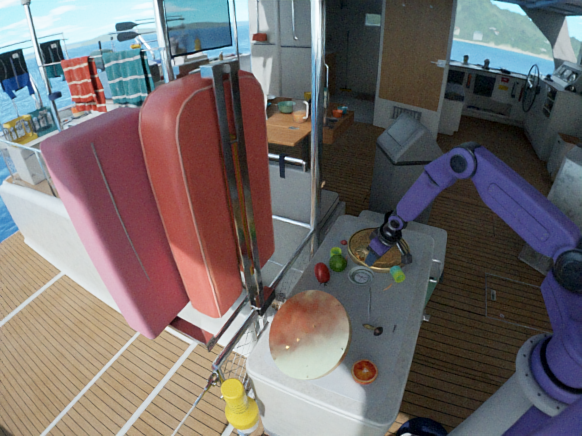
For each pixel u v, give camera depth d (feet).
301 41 13.414
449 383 4.287
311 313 2.735
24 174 10.088
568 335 1.167
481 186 1.770
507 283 5.931
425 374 4.465
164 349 6.636
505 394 1.551
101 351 7.284
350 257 3.867
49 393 6.083
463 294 5.780
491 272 6.224
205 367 5.497
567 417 0.619
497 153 11.666
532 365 1.341
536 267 6.074
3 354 6.759
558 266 1.404
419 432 3.698
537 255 5.985
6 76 8.566
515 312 5.289
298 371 2.499
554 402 1.165
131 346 6.641
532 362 1.351
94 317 8.201
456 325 5.190
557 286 1.416
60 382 6.381
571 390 1.126
